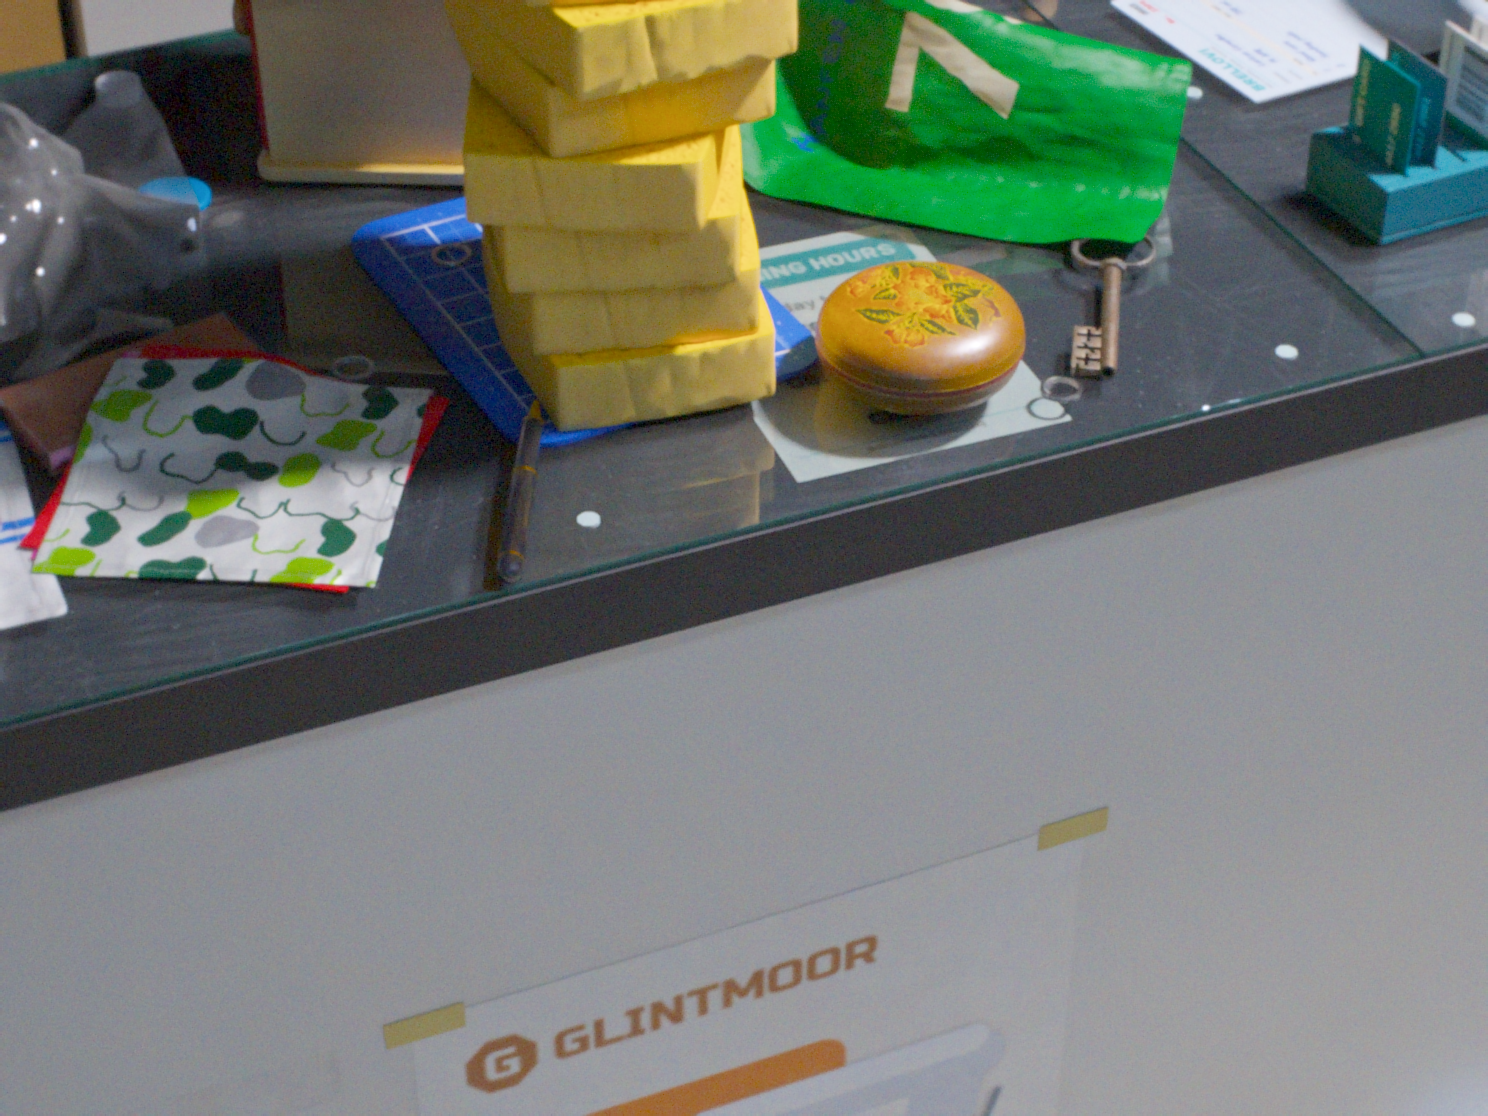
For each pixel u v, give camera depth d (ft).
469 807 4.703
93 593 4.396
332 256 5.172
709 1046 5.290
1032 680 5.072
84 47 12.577
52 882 4.439
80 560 4.392
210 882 4.571
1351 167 5.143
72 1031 4.635
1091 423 4.754
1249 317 5.011
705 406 4.696
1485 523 5.329
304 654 4.255
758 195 5.340
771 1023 5.323
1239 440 4.792
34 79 5.711
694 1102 5.366
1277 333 4.971
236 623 4.338
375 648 4.303
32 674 4.242
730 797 4.935
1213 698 5.300
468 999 4.963
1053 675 5.087
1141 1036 5.818
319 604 4.374
